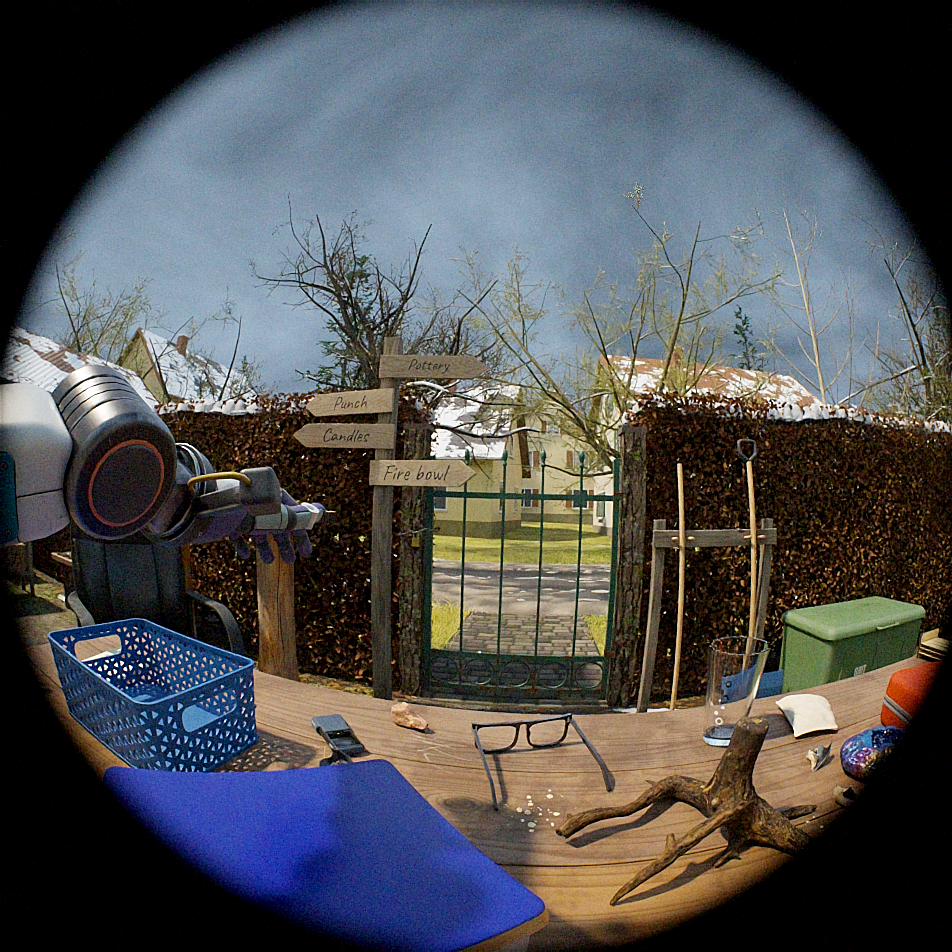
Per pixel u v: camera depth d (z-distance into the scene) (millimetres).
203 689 352
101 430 132
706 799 279
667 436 2336
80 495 129
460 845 192
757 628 1876
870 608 1533
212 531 244
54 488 117
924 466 2046
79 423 129
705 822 235
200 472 224
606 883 229
